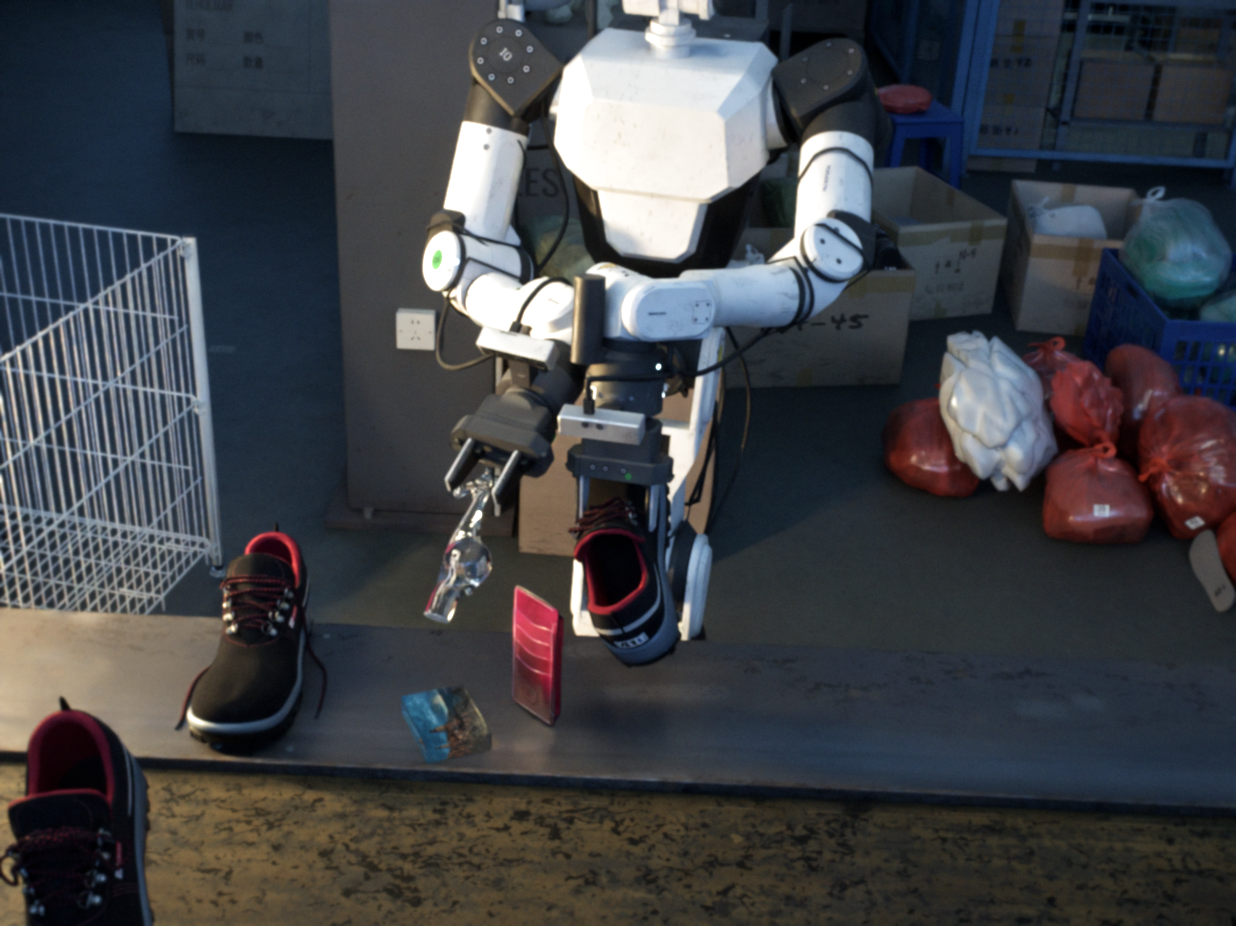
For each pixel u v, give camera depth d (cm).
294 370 440.1
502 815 161.0
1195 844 162.0
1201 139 695.1
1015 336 489.8
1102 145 646.8
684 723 176.7
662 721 176.8
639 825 160.6
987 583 352.4
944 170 650.1
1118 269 446.8
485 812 161.3
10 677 178.5
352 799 162.1
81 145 630.0
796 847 158.7
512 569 348.1
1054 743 176.6
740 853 157.5
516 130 199.0
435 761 168.2
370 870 152.7
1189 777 172.1
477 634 191.0
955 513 381.9
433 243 199.3
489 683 181.9
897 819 163.4
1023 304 489.8
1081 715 181.7
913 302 494.0
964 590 349.2
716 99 186.9
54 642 185.2
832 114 186.4
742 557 357.7
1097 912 152.2
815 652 191.0
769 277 172.2
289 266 515.5
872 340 442.8
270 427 406.7
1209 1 631.4
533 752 170.6
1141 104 658.2
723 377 235.7
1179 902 154.1
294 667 174.6
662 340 163.8
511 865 154.3
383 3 308.5
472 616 330.0
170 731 170.9
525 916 148.1
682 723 176.7
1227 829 164.5
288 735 171.3
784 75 190.2
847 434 419.5
